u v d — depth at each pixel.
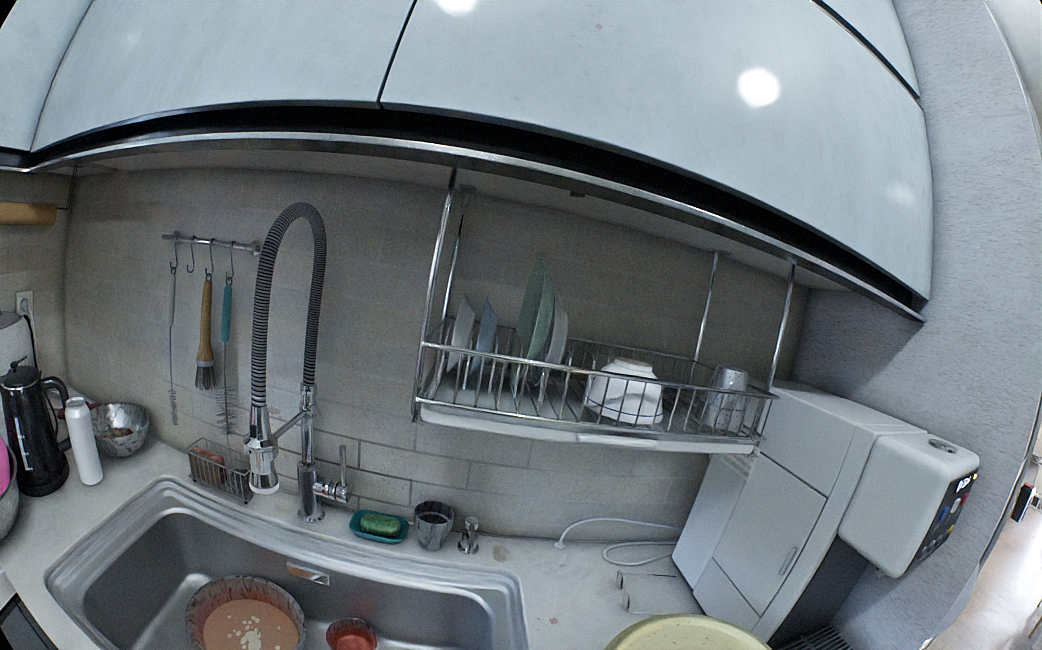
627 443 0.400
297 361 0.604
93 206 0.465
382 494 0.658
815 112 0.306
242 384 0.595
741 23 0.282
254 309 0.375
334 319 0.603
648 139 0.292
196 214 0.534
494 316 0.486
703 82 0.289
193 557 0.479
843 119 0.312
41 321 0.377
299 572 0.513
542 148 0.324
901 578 0.290
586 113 0.283
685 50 0.282
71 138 0.191
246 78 0.238
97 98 0.187
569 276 0.639
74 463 0.319
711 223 0.322
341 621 0.522
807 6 0.284
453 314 0.626
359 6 0.242
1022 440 0.144
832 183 0.320
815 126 0.308
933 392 0.347
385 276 0.604
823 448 0.381
